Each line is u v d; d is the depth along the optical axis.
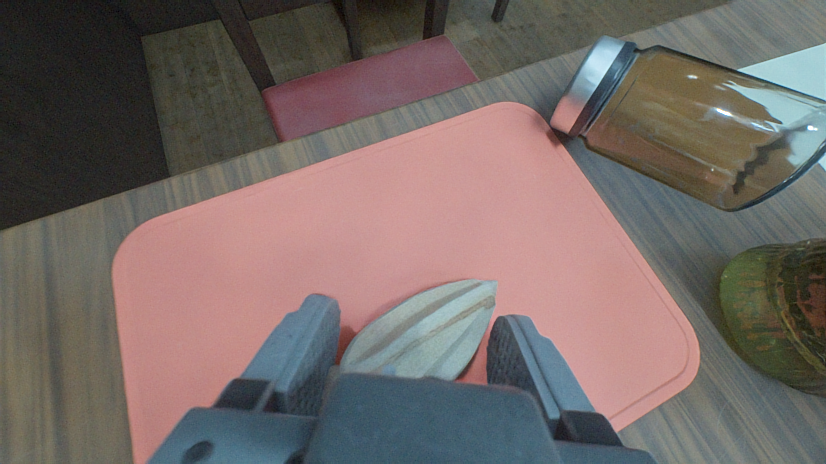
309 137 0.181
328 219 0.161
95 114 0.753
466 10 1.351
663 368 0.144
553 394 0.078
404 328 0.111
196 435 0.054
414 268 0.154
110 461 0.121
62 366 0.132
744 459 0.135
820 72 0.227
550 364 0.088
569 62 0.216
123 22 1.094
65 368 0.132
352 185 0.169
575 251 0.163
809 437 0.139
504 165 0.180
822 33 0.244
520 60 1.261
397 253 0.157
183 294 0.144
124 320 0.138
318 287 0.148
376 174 0.172
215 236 0.154
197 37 1.202
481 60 1.248
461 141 0.184
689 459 0.133
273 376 0.075
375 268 0.153
